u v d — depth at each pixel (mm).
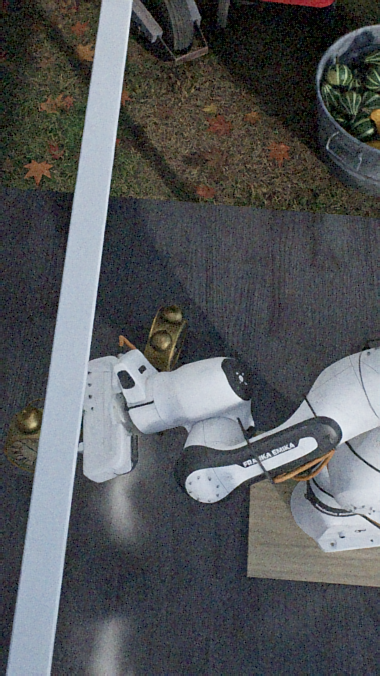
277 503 2089
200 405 1551
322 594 2015
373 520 1895
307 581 2026
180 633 1965
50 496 965
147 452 2137
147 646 1951
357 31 3364
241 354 2258
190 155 3420
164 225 2410
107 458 1608
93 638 1952
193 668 1936
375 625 1992
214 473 1513
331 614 1997
